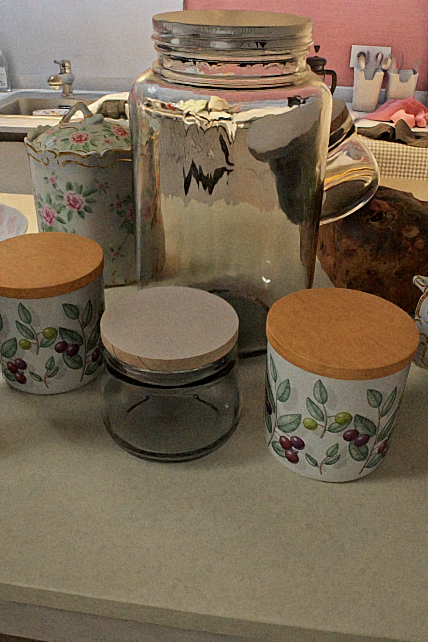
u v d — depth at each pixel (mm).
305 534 397
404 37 2375
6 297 462
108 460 451
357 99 2377
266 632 350
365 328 415
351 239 620
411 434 480
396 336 407
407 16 2334
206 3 2399
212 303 458
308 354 388
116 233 642
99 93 2568
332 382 386
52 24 2494
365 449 419
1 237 689
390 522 406
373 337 405
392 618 347
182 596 357
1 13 2492
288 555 383
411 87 2315
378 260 603
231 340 420
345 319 424
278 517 409
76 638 389
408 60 2417
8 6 2475
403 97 2338
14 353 491
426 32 2355
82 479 434
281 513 412
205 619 351
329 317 426
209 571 372
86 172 598
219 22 438
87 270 479
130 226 648
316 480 438
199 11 508
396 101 2273
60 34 2511
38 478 434
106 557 379
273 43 432
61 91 2618
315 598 357
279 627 345
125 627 374
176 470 444
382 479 439
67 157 590
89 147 601
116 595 357
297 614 348
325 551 386
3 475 435
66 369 502
